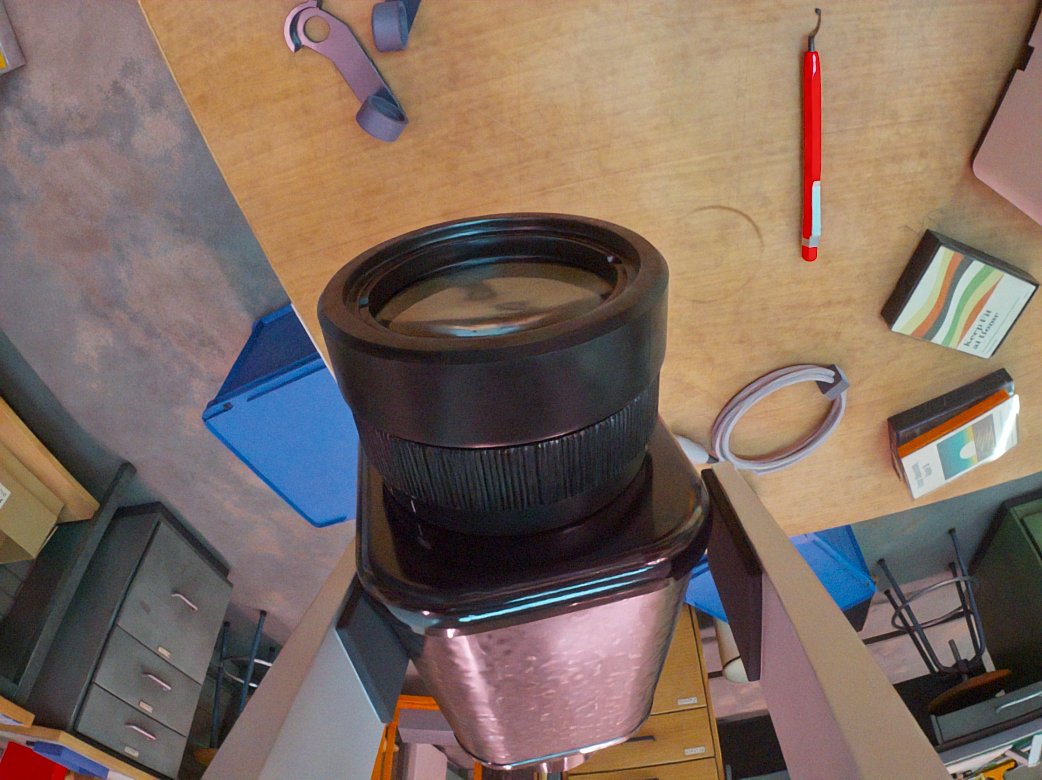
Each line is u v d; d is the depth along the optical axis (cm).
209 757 183.8
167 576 167.7
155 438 159.2
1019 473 47.2
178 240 118.3
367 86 27.1
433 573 8.6
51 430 158.2
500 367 7.0
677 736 157.6
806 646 6.1
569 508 8.9
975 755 121.2
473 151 29.8
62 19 84.7
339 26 25.1
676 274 34.5
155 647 154.4
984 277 31.9
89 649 136.0
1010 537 173.5
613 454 8.6
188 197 111.8
